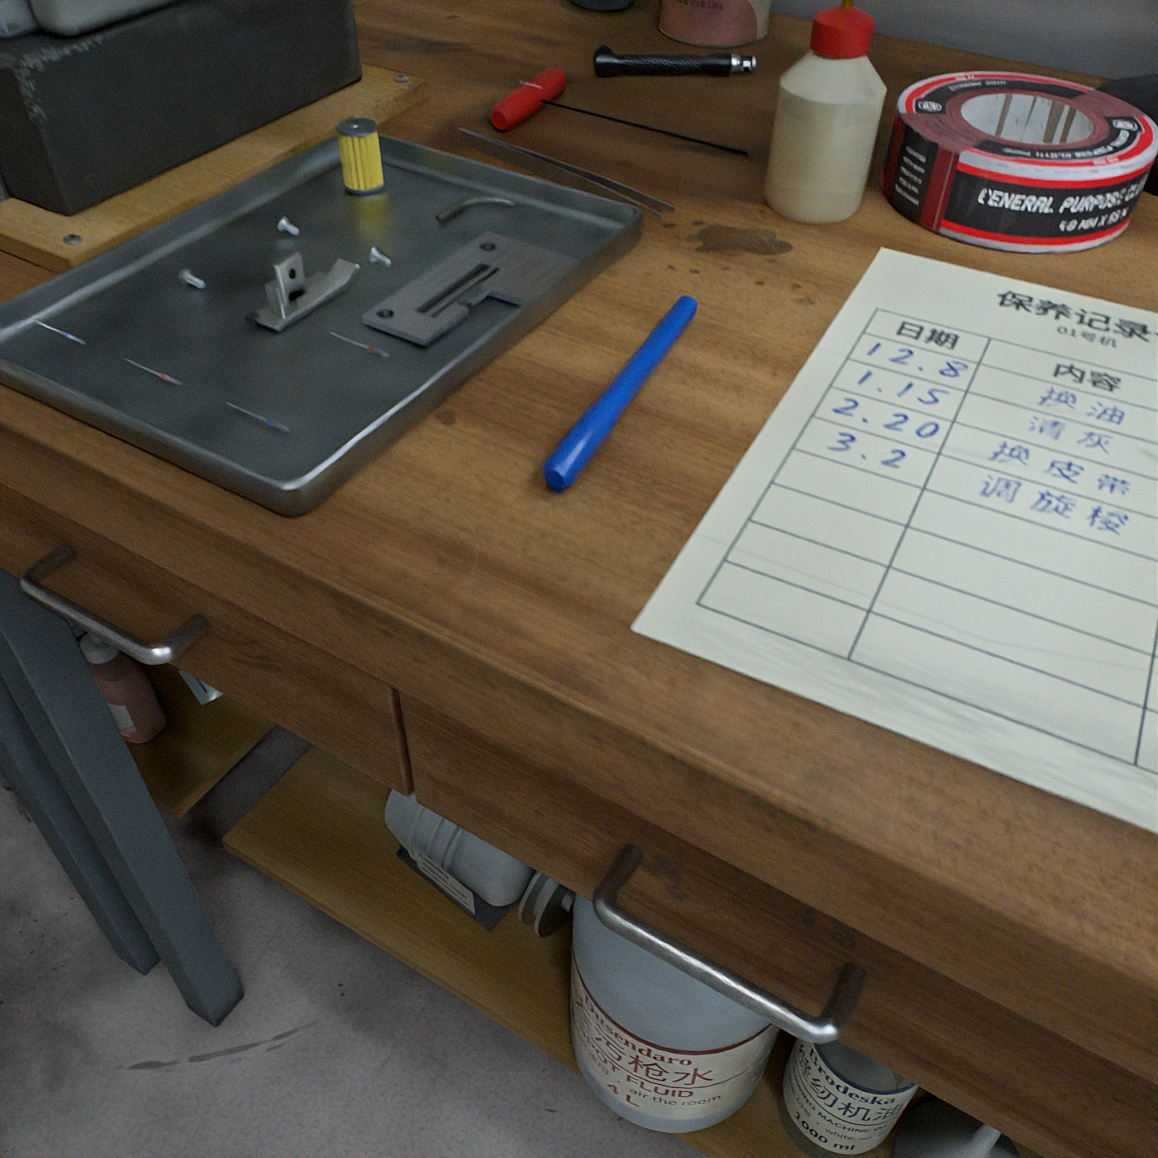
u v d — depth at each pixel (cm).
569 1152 98.6
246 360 44.8
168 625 51.2
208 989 101.9
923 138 53.1
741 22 73.4
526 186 55.5
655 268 51.7
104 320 46.9
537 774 40.9
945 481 40.2
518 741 35.7
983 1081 37.3
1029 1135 37.8
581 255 51.9
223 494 39.0
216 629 48.6
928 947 30.4
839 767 30.8
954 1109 82.3
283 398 42.9
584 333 47.4
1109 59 72.6
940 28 77.0
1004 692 32.8
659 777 32.5
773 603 35.4
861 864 29.7
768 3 74.2
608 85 68.9
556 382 44.6
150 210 52.6
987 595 35.9
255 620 45.8
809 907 36.5
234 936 113.2
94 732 75.2
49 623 67.9
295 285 45.5
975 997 34.5
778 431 42.3
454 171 57.4
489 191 56.6
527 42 74.5
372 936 94.7
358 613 36.2
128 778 80.2
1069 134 56.8
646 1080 76.3
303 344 45.8
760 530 38.0
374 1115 100.6
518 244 51.7
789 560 36.9
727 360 46.0
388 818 95.6
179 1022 106.6
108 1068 103.3
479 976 92.0
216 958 101.0
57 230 50.9
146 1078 102.7
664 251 53.0
